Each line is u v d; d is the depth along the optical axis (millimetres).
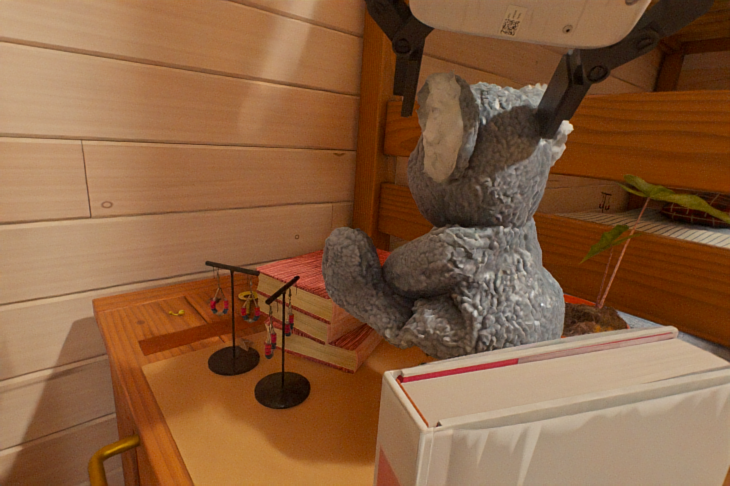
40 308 594
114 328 512
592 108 519
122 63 585
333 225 916
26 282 576
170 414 366
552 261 585
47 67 533
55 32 529
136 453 479
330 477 310
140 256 666
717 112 426
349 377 441
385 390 117
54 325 611
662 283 483
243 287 673
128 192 631
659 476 130
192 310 577
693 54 1972
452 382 121
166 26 609
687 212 1611
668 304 481
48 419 638
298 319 465
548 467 110
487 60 1129
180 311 556
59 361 627
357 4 813
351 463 325
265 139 757
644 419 117
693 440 130
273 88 743
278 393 398
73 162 576
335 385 425
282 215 823
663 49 1892
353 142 894
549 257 588
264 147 768
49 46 531
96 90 573
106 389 684
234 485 298
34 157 547
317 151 840
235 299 624
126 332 504
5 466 615
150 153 637
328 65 805
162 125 639
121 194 625
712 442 135
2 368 582
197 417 365
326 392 413
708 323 454
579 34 172
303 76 776
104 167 602
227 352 465
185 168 677
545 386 122
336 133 859
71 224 593
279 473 311
